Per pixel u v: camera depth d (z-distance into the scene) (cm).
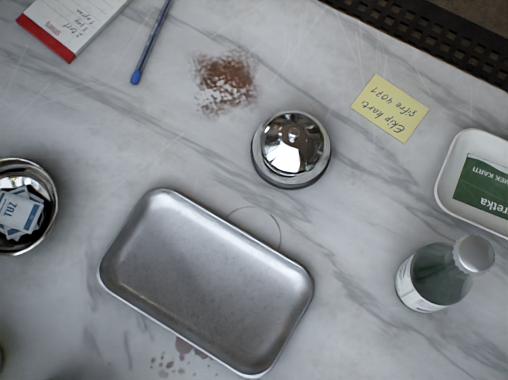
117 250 64.5
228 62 71.2
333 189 67.2
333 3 177.0
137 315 63.4
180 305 63.3
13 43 71.7
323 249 65.4
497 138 67.0
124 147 68.4
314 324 63.3
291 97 70.1
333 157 68.2
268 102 69.9
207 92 70.2
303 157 63.4
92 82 70.5
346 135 68.9
